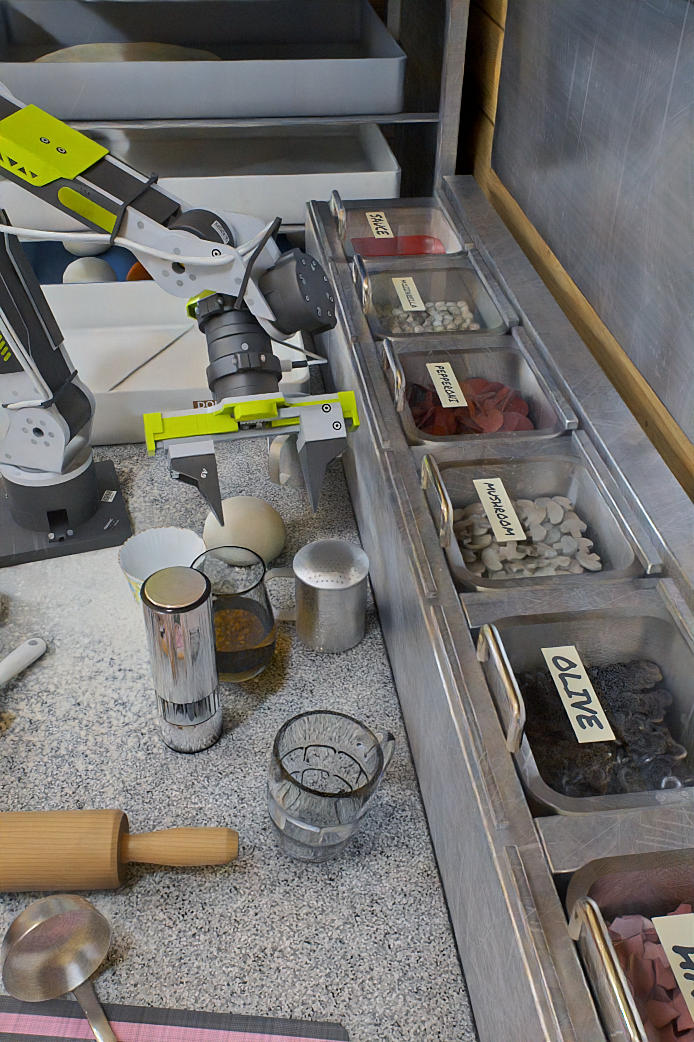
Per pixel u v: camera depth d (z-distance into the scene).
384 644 0.964
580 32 1.070
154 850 0.741
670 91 0.877
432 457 0.841
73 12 1.673
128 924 0.735
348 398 0.897
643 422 0.991
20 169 0.827
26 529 1.064
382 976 0.707
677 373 0.898
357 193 1.509
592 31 1.038
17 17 1.667
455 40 1.355
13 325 0.929
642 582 0.797
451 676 0.697
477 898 0.650
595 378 0.989
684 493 0.841
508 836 0.611
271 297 0.849
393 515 0.865
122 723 0.881
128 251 1.805
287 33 1.736
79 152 0.848
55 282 1.699
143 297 1.419
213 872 0.768
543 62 1.188
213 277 0.839
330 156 1.758
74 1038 0.670
